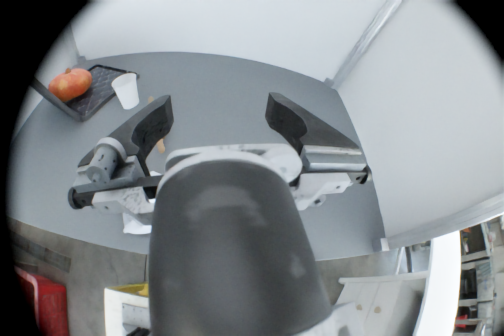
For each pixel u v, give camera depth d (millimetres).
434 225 294
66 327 376
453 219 245
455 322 948
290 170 64
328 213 441
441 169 306
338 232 429
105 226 254
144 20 349
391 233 462
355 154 95
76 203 51
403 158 433
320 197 101
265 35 540
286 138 128
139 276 775
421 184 370
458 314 1581
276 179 53
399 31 338
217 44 559
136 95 357
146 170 74
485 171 185
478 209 186
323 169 87
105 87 357
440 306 471
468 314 1421
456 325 1389
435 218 318
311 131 96
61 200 216
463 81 195
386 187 501
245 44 577
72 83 229
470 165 223
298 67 701
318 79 762
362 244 441
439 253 593
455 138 257
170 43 498
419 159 375
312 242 395
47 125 230
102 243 239
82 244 671
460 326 1305
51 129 237
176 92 446
